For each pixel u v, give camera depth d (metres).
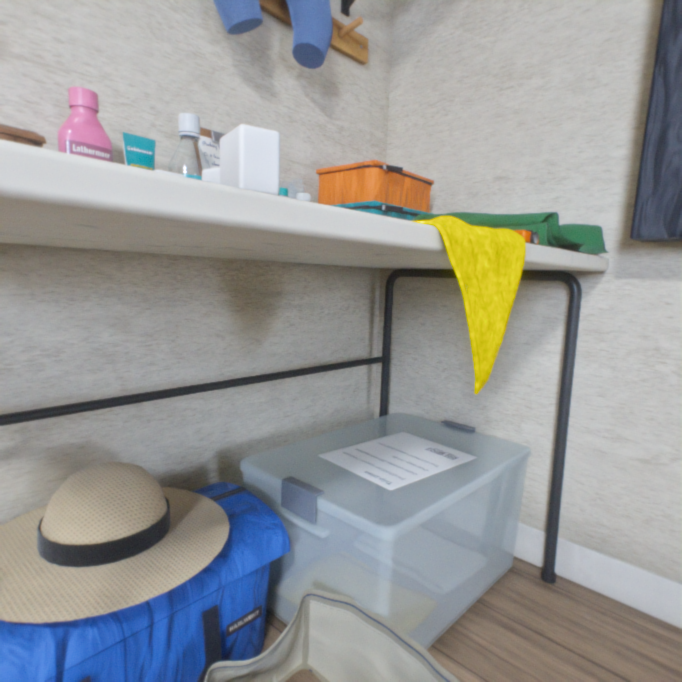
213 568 0.744
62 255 0.825
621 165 1.014
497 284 0.620
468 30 1.218
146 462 0.980
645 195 0.890
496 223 0.913
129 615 0.649
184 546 0.716
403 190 1.119
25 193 0.250
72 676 0.599
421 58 1.312
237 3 0.891
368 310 1.439
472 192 1.240
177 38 0.927
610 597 1.082
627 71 0.997
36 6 0.763
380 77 1.355
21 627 0.589
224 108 1.014
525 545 1.203
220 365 1.080
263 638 0.900
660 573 1.024
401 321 1.420
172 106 0.934
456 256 0.550
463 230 0.567
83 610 0.585
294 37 1.042
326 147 1.237
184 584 0.708
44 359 0.824
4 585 0.624
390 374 1.462
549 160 1.108
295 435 1.278
